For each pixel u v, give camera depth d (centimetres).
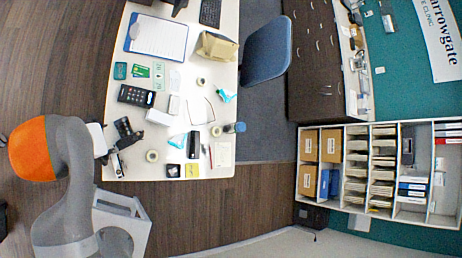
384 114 189.4
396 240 158.4
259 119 228.2
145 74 91.1
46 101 114.9
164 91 96.5
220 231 194.9
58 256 22.5
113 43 144.5
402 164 149.9
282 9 264.0
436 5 121.8
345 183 197.0
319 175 223.2
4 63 91.7
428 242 127.4
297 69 231.6
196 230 180.5
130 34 85.2
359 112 183.2
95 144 47.6
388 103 185.3
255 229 220.5
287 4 245.0
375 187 165.8
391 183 166.6
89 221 30.9
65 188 121.0
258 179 224.5
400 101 173.1
